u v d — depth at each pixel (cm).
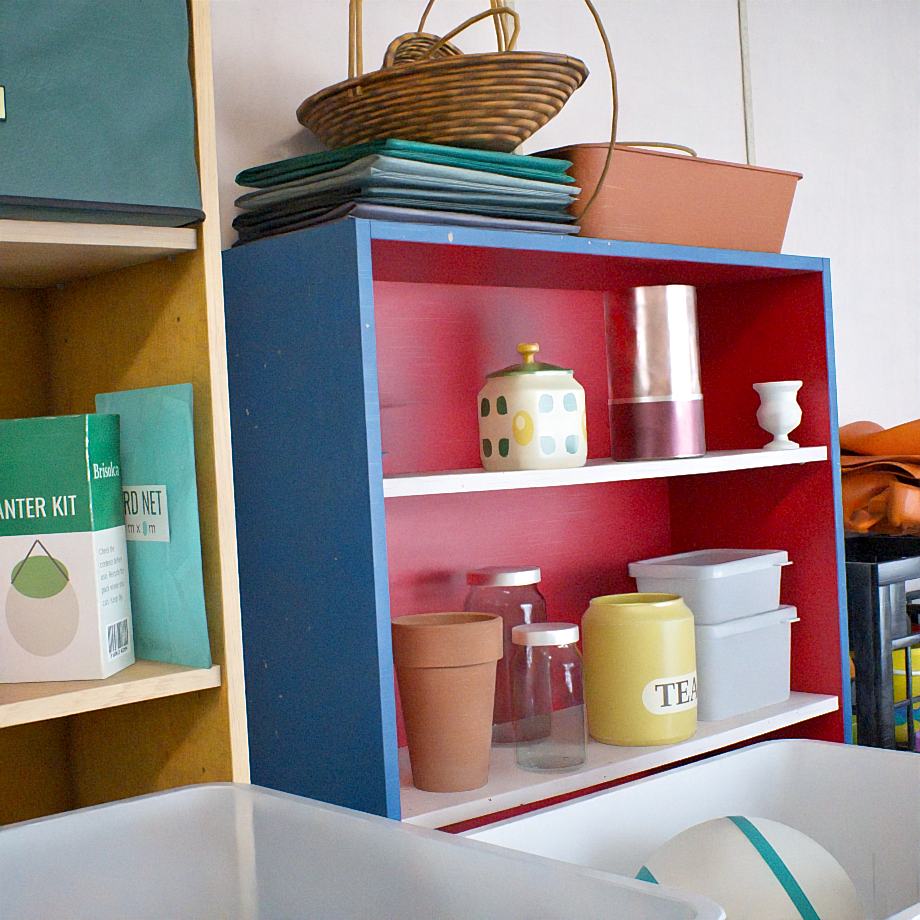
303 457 140.3
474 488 142.9
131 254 120.6
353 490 134.8
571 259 158.0
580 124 195.1
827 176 234.6
